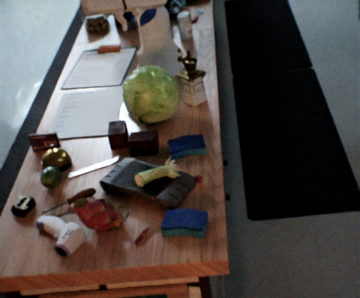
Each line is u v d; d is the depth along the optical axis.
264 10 4.981
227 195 2.541
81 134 1.778
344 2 4.950
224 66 4.195
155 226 1.389
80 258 1.328
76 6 5.708
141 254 1.315
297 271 2.477
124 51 2.264
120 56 2.229
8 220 1.476
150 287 1.377
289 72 3.976
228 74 4.083
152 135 1.633
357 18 4.634
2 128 3.837
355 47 4.201
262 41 4.450
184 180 1.464
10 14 5.768
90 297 1.385
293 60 4.119
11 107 4.073
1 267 1.333
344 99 3.612
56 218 1.415
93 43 2.382
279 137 3.327
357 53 4.117
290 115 3.510
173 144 1.627
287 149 3.221
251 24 4.754
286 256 2.559
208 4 2.596
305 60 4.099
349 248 2.551
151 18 1.923
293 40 4.401
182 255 1.297
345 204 2.779
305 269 2.481
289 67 4.044
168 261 1.286
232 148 3.313
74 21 5.350
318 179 2.964
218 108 1.818
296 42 4.365
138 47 2.283
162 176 1.479
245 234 2.709
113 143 1.679
